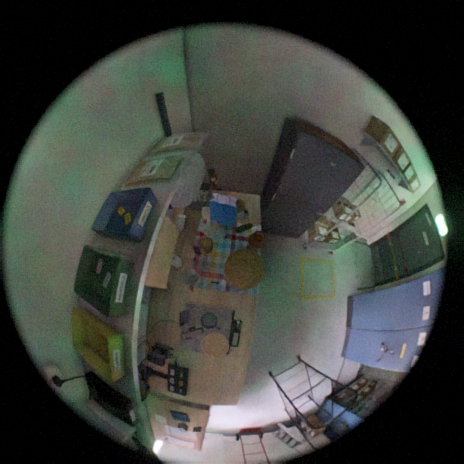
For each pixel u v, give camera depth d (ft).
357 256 5.908
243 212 3.276
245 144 3.462
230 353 2.041
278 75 0.927
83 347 0.456
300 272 5.619
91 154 0.630
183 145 1.508
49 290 0.333
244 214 3.113
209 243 2.826
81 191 0.695
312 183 2.866
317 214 3.798
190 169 1.909
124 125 0.855
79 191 0.668
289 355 4.060
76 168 0.517
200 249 2.887
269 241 6.226
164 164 1.313
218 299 2.490
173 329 2.210
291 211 4.250
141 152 1.472
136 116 0.944
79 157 0.491
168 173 1.246
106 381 0.385
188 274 2.554
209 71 1.071
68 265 0.637
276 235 6.360
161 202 1.148
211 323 2.142
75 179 0.561
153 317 2.279
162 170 1.265
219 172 4.814
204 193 3.360
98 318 0.675
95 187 0.881
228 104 2.150
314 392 2.650
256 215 3.261
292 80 0.938
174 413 1.055
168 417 0.945
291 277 5.536
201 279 2.636
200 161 2.148
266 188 4.784
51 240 0.408
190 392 1.557
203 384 1.690
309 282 5.414
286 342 4.354
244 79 1.289
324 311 4.784
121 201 1.158
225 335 2.069
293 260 5.855
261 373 3.769
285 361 3.945
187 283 2.375
